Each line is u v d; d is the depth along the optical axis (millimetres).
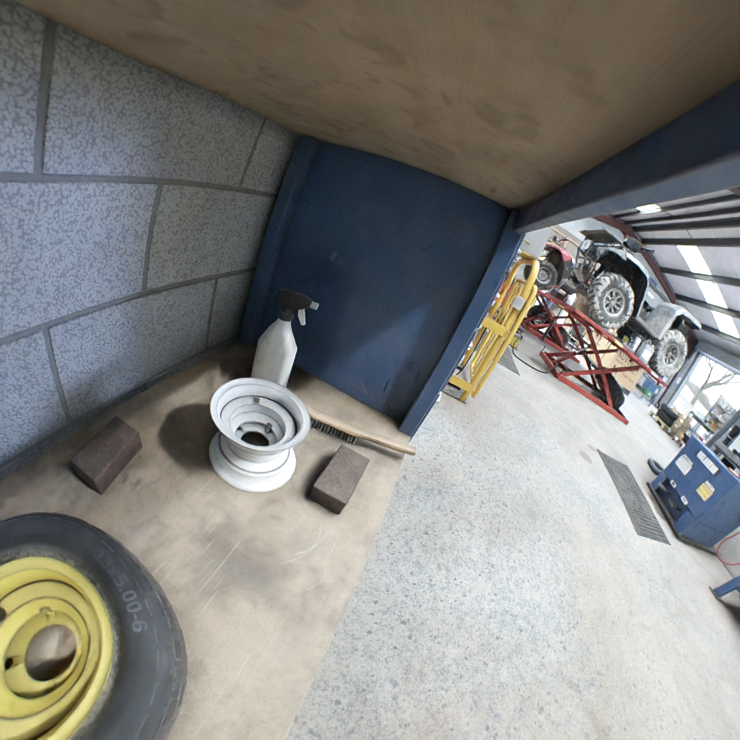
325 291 759
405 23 101
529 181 318
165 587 247
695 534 937
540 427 1694
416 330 722
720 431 1277
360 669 357
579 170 197
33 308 224
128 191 304
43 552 132
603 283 2379
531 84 116
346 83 231
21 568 107
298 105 349
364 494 564
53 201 191
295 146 627
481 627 495
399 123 325
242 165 515
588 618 513
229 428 459
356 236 683
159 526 323
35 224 181
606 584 648
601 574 695
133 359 493
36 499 214
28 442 254
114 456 336
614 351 3273
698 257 4213
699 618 459
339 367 826
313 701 270
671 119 65
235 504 430
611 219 6834
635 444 2340
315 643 266
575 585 645
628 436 2467
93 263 308
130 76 179
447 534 779
